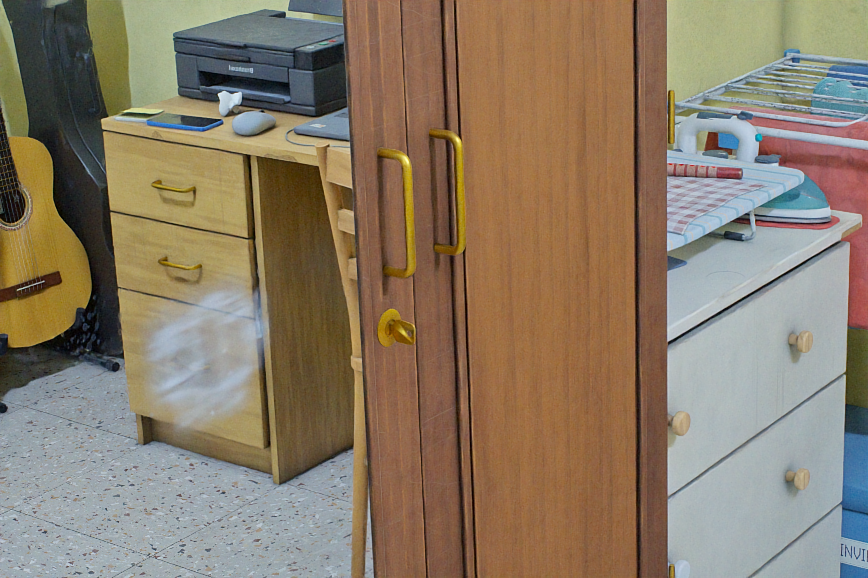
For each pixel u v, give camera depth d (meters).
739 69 3.743
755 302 2.931
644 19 2.283
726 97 3.460
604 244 2.288
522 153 2.121
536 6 2.096
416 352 2.037
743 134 3.133
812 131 3.278
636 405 2.419
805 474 3.101
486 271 2.104
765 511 3.078
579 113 2.198
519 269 2.154
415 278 2.011
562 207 2.202
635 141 2.312
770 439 3.049
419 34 1.949
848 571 3.544
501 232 2.114
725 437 2.926
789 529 3.160
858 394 3.990
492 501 2.189
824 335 3.143
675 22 3.524
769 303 2.968
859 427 3.722
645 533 2.477
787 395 3.071
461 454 2.123
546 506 2.282
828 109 3.350
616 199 2.292
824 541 3.278
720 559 2.980
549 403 2.250
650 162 2.348
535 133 2.135
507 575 2.239
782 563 3.160
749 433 2.988
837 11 3.778
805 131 3.286
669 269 2.925
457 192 1.988
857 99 3.406
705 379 2.845
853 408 3.808
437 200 2.019
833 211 3.166
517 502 2.230
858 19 3.757
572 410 2.293
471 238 2.071
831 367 3.185
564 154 2.188
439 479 2.106
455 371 2.096
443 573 2.142
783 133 3.257
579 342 2.280
